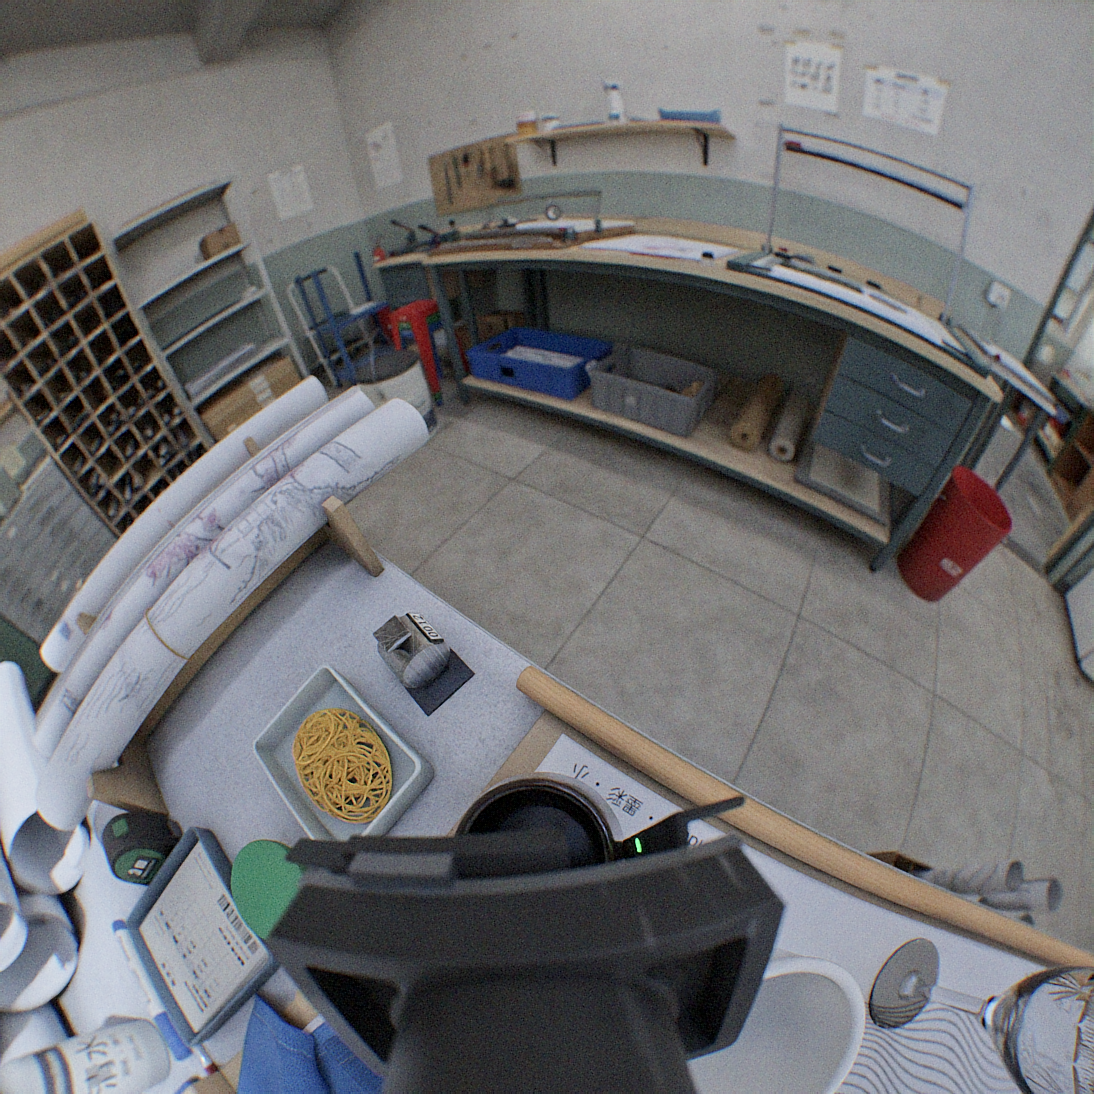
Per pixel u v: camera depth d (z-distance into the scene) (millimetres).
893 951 102
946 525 845
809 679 955
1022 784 530
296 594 329
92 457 1116
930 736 765
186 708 260
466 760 233
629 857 138
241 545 237
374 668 278
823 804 746
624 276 1679
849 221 824
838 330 1217
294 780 222
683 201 1199
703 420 1467
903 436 782
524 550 1334
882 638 986
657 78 716
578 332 2120
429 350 1798
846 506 1122
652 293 1669
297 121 1153
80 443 1028
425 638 240
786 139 662
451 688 261
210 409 1831
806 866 158
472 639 287
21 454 835
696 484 1465
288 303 2153
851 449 934
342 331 2670
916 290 818
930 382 625
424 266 1684
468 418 1908
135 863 133
